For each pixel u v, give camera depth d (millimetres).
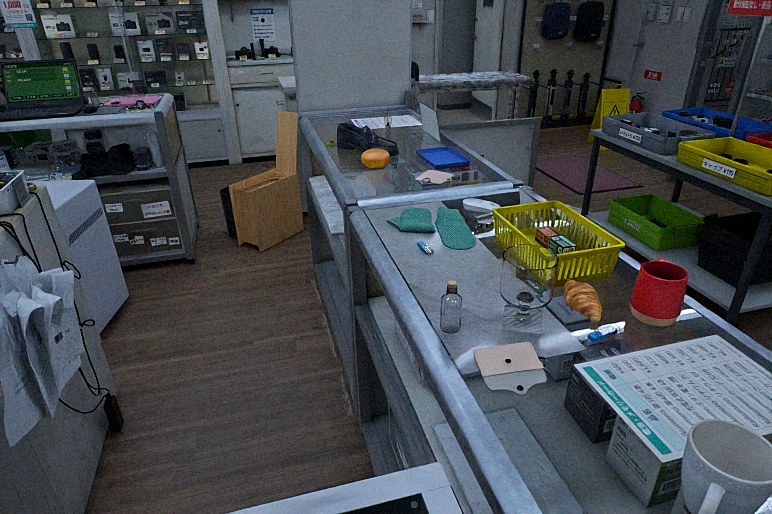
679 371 854
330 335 2479
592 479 1042
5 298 1285
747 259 2165
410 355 1353
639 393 810
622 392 812
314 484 1740
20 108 2782
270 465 1812
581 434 1146
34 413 1365
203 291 2859
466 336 948
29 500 1509
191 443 1906
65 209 2215
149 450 1880
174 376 2237
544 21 5448
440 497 650
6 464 1434
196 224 3484
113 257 2605
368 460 1824
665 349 905
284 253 3248
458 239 1299
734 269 2429
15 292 1315
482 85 3611
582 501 998
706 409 777
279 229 3356
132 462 1834
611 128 2879
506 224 1195
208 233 3533
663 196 3988
